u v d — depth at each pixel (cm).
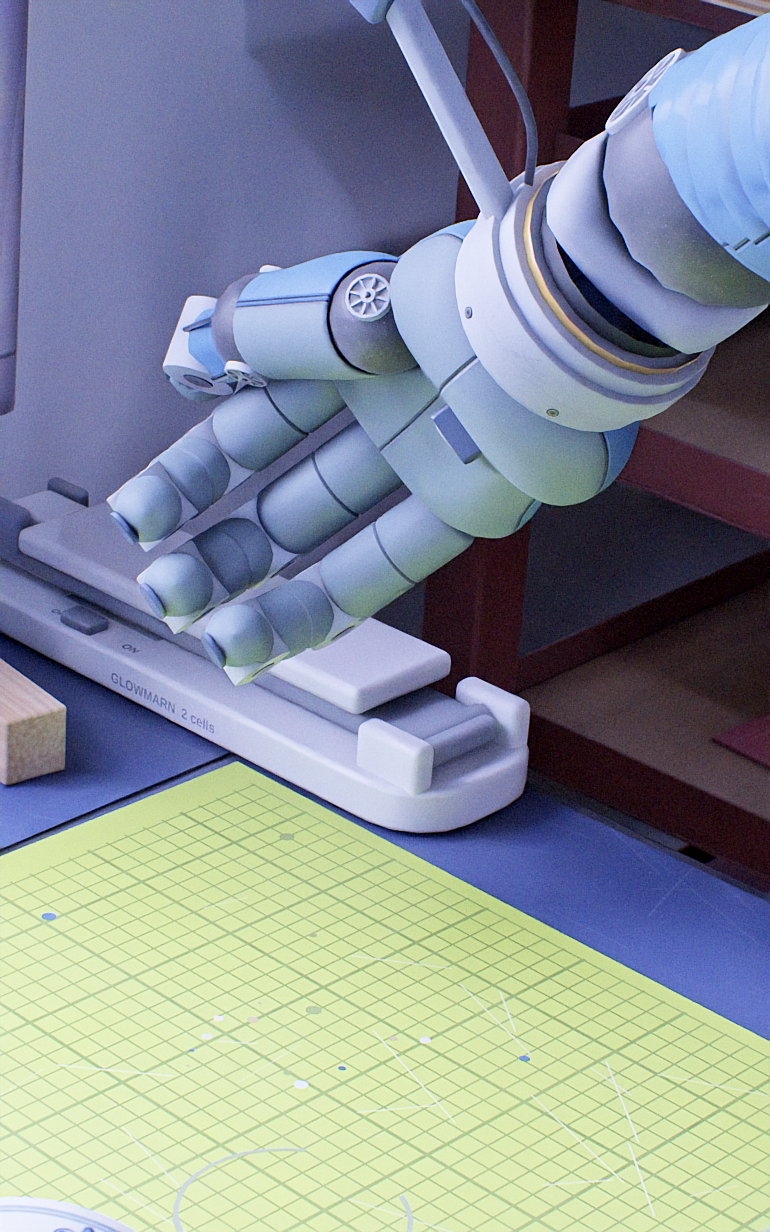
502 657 167.6
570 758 166.7
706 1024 114.8
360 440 117.8
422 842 126.7
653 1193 104.7
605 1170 105.8
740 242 87.8
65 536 139.8
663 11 145.8
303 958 117.3
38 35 160.2
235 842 125.0
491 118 154.7
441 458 112.5
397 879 123.2
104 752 131.8
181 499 117.1
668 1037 113.8
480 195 99.9
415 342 104.8
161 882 121.7
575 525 211.9
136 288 172.2
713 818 160.9
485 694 130.5
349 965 117.0
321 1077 110.0
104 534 140.3
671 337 98.7
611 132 95.6
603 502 213.5
